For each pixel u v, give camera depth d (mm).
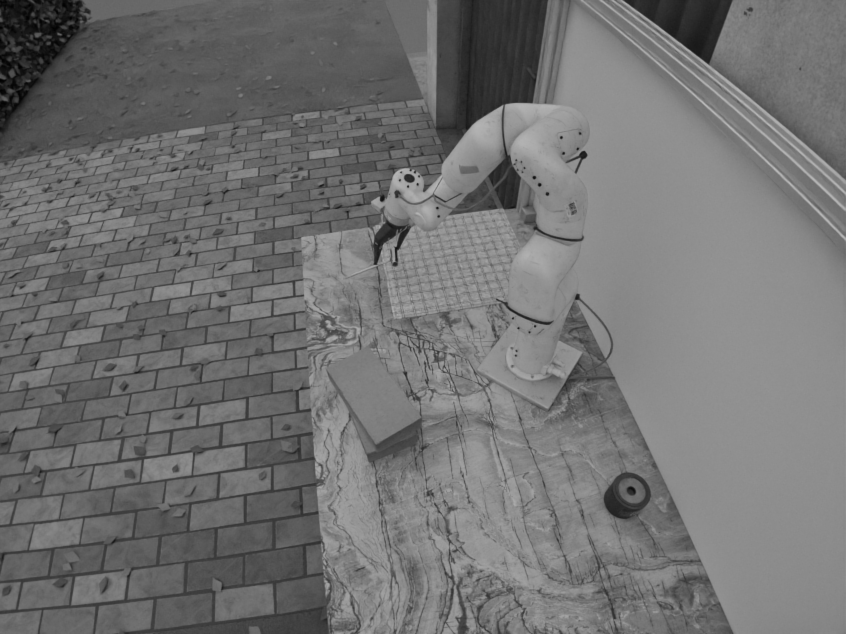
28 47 3936
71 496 1756
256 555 1631
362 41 4243
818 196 535
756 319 717
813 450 637
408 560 959
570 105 1200
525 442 1110
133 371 2100
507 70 2291
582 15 1057
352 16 4653
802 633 678
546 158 762
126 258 2564
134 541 1658
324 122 3365
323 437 1128
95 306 2353
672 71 761
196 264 2518
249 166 3054
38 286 2454
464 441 1116
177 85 3840
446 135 3223
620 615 883
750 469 771
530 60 2010
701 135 767
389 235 1249
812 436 637
